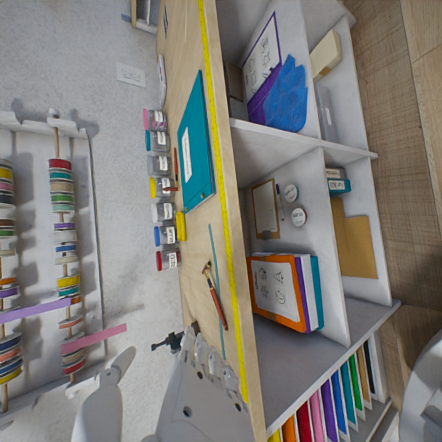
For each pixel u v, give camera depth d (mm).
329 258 566
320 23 807
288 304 588
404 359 767
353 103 782
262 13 734
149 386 659
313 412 641
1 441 474
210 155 368
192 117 430
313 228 608
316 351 543
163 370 688
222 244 357
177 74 540
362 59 817
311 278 588
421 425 511
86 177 615
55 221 563
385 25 739
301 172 633
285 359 531
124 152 696
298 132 631
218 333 411
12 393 484
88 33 674
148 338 673
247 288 330
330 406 658
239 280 322
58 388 501
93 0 694
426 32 642
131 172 701
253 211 898
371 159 805
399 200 742
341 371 744
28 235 529
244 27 774
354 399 768
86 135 605
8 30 562
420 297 709
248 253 938
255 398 315
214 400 125
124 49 734
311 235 617
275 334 663
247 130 413
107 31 708
